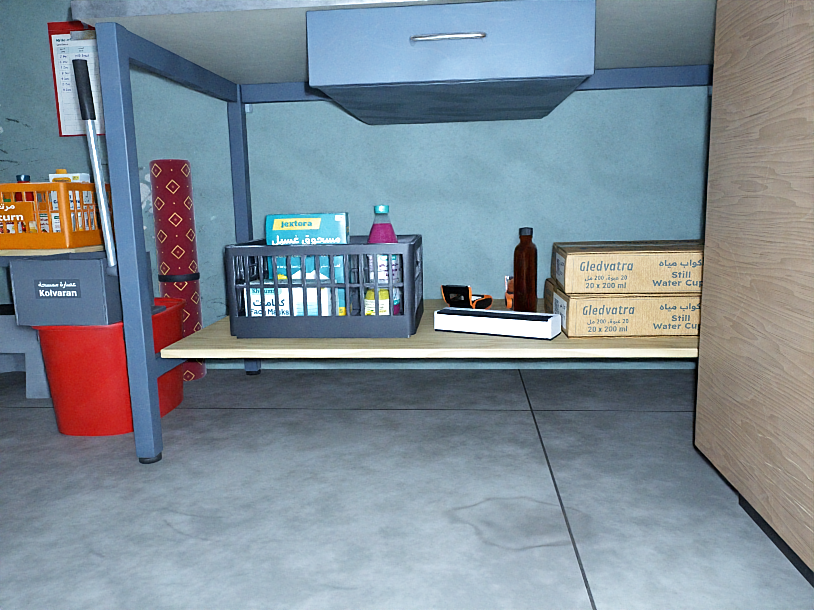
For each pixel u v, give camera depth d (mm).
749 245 857
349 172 1876
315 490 1153
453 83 1140
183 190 1808
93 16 1124
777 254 781
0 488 1193
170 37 1276
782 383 771
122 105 1178
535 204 1843
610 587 848
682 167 1791
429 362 1947
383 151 1858
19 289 1352
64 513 1090
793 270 743
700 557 912
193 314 1866
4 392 1812
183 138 1905
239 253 1356
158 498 1136
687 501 1078
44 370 1750
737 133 892
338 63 1113
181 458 1312
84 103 1246
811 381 707
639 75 1701
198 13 1119
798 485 736
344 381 1838
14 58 1912
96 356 1401
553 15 1069
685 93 1759
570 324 1312
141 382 1262
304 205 1904
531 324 1314
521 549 944
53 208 1815
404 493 1132
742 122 875
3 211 1678
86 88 1241
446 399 1652
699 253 1266
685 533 977
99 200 1301
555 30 1072
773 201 790
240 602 836
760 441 830
